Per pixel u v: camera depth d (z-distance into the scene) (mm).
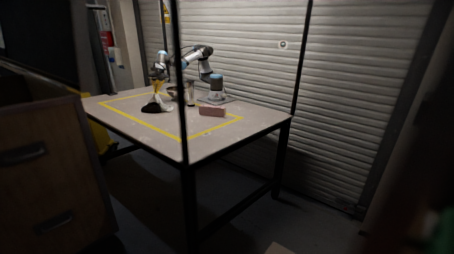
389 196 218
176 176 2202
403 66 1267
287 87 1726
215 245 1535
